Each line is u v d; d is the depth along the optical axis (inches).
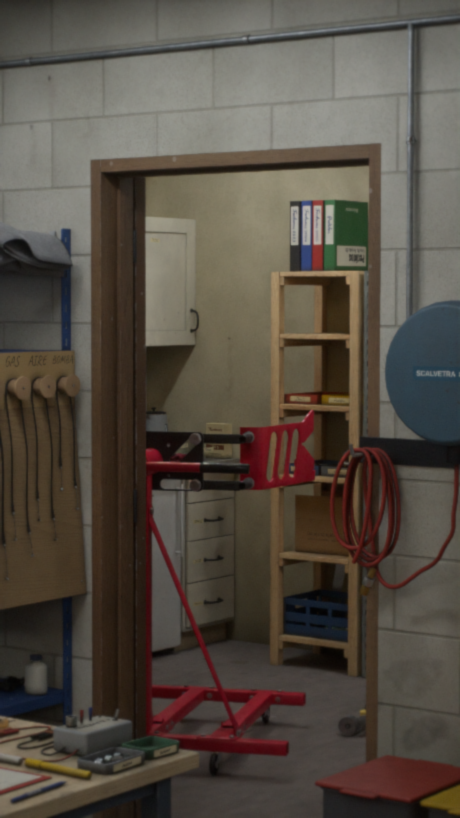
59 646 221.16
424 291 189.15
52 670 222.01
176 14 206.36
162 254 354.21
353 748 273.88
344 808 178.23
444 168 187.11
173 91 207.11
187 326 360.73
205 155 204.88
